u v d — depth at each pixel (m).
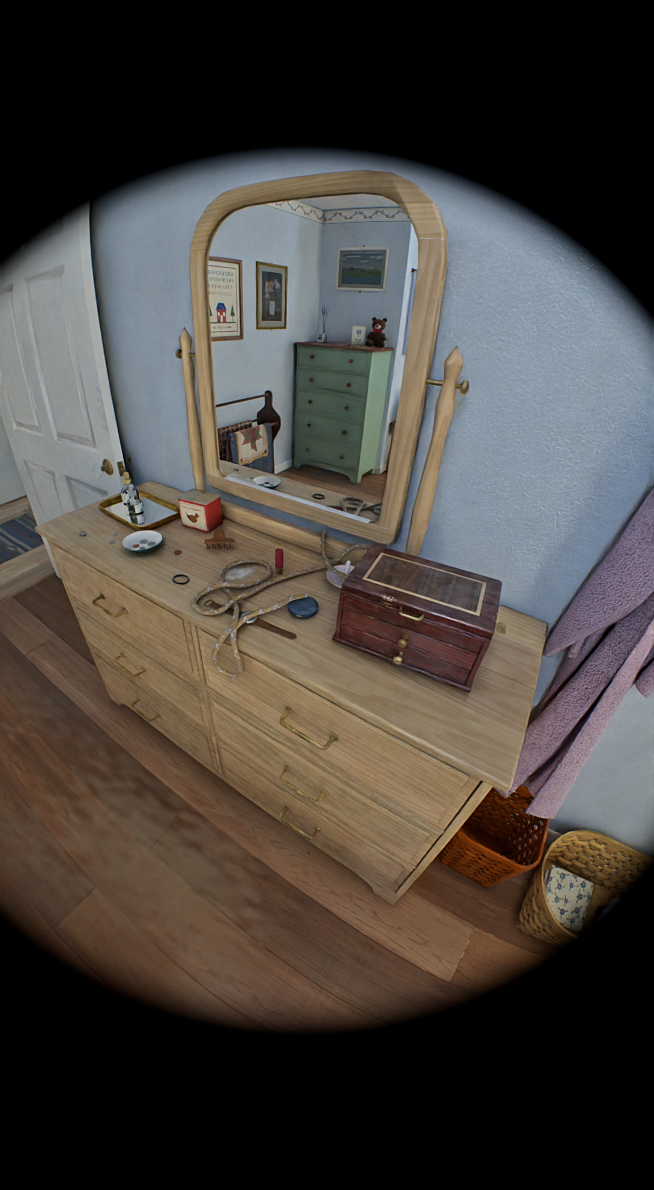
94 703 1.643
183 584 0.931
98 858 1.149
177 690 1.131
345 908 1.080
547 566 0.824
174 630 0.945
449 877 1.150
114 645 1.260
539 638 0.820
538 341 0.633
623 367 0.574
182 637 0.939
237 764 1.157
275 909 1.072
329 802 0.937
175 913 1.044
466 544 0.908
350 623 0.744
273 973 0.932
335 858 1.129
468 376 0.731
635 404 0.591
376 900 1.098
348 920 1.053
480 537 0.881
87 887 1.073
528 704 0.676
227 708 1.004
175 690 1.140
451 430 0.802
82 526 1.150
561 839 1.069
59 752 1.442
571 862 1.128
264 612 0.839
